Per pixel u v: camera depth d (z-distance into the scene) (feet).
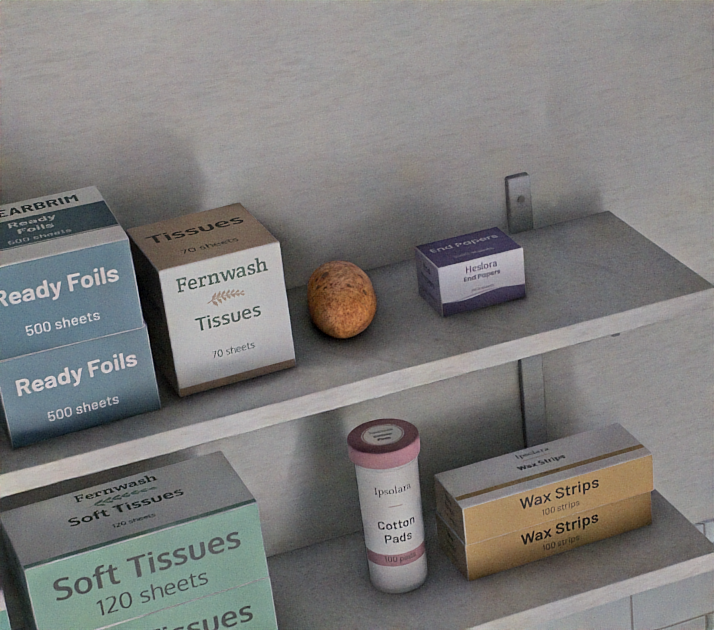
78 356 5.264
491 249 5.824
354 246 6.193
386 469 5.997
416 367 5.543
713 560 6.303
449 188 6.237
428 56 6.010
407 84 6.023
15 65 5.520
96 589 5.655
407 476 6.046
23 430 5.288
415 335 5.721
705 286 5.846
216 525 5.733
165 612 5.788
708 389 7.004
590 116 6.328
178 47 5.685
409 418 6.554
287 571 6.418
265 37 5.777
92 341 5.263
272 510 6.497
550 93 6.234
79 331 5.220
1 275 5.070
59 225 5.281
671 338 6.841
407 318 5.833
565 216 6.454
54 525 5.741
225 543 5.773
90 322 5.220
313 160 6.009
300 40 5.824
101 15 5.555
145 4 5.592
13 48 5.497
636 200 6.537
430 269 5.803
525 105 6.217
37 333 5.178
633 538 6.409
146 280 5.499
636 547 6.358
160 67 5.690
